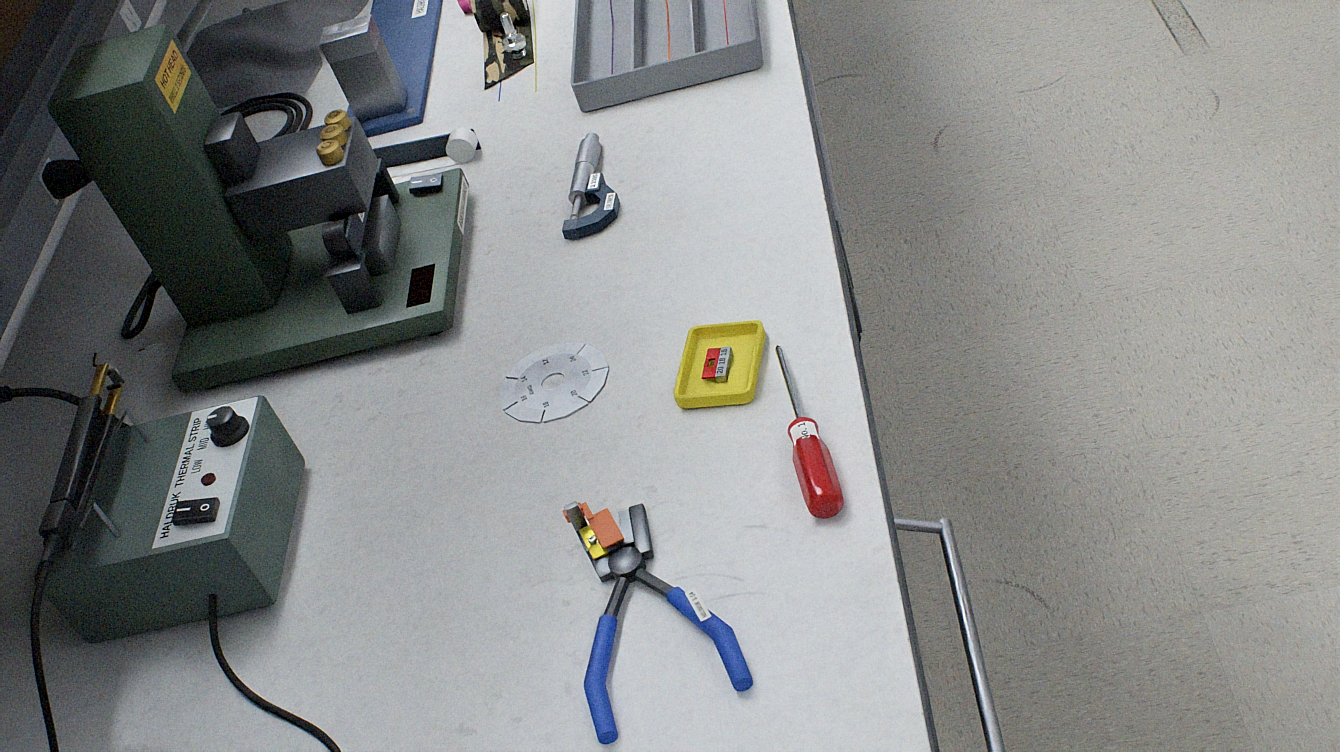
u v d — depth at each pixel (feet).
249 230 3.876
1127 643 6.149
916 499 7.019
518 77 4.774
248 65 5.279
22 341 4.434
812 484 3.060
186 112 3.729
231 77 5.257
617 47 4.714
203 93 3.853
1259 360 7.064
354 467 3.605
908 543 6.842
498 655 3.054
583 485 3.346
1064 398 7.226
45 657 3.417
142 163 3.696
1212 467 6.685
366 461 3.609
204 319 4.029
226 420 3.348
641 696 2.882
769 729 2.749
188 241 3.857
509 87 4.743
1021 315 7.724
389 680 3.085
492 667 3.036
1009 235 8.205
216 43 5.371
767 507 3.147
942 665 6.316
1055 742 5.914
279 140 3.938
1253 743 5.686
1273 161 8.055
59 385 4.211
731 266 3.772
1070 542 6.599
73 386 4.188
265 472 3.392
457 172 4.267
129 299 4.442
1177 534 6.476
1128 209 8.093
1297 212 7.719
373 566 3.341
